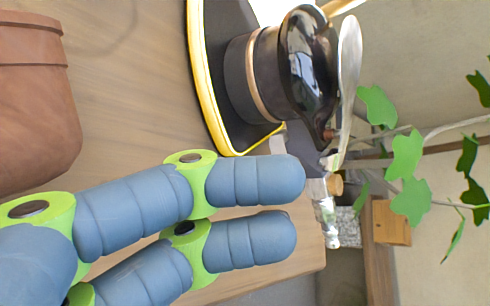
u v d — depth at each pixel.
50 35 0.123
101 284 0.084
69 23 0.170
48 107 0.121
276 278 0.290
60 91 0.126
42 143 0.119
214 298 0.229
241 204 0.096
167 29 0.219
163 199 0.087
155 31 0.211
